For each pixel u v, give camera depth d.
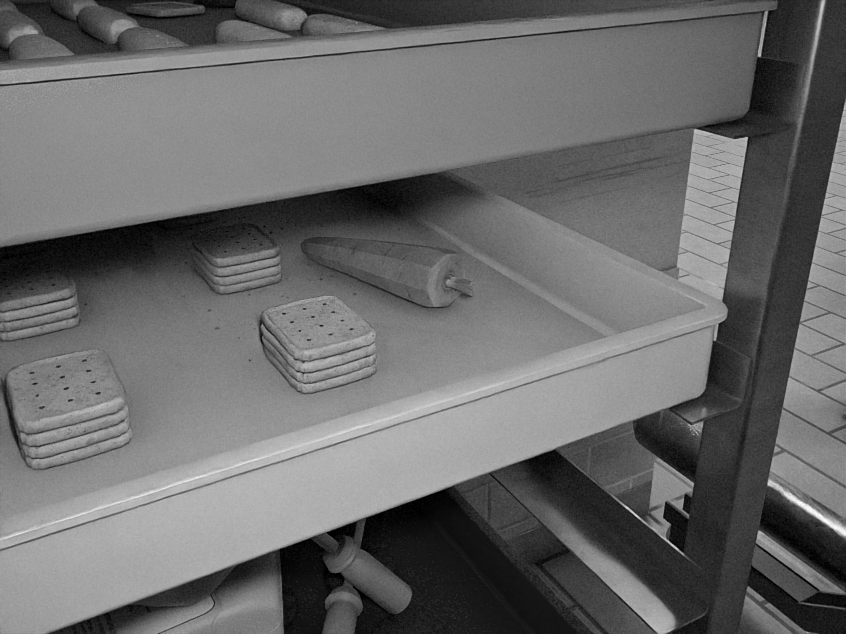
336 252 0.490
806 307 2.306
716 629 0.440
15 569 0.246
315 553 0.649
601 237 1.228
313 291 0.481
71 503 0.249
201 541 0.275
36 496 0.316
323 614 0.593
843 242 2.737
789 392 1.911
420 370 0.398
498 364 0.402
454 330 0.434
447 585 0.617
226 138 0.229
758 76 0.333
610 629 1.296
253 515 0.281
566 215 1.179
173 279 0.499
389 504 0.310
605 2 0.380
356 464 0.295
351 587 0.585
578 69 0.278
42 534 0.242
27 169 0.208
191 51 0.213
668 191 1.260
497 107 0.268
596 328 0.434
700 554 0.430
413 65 0.248
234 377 0.394
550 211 1.162
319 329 0.390
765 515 0.878
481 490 1.297
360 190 0.650
